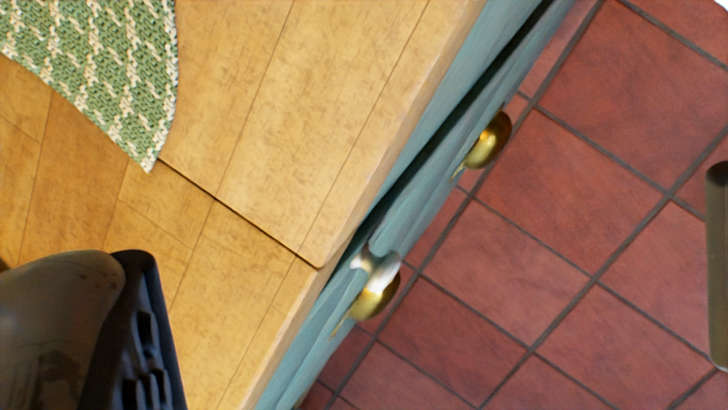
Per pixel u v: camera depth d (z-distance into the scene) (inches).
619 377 72.53
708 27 55.54
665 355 69.56
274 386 36.83
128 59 19.43
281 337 22.26
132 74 19.61
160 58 19.04
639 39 57.67
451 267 73.79
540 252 69.40
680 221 63.11
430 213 57.56
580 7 58.20
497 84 40.84
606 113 61.23
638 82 59.18
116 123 20.59
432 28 16.15
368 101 17.53
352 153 18.35
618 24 57.72
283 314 21.73
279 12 17.31
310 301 22.43
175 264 22.41
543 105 62.85
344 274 32.88
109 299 3.03
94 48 19.70
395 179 32.55
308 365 46.37
